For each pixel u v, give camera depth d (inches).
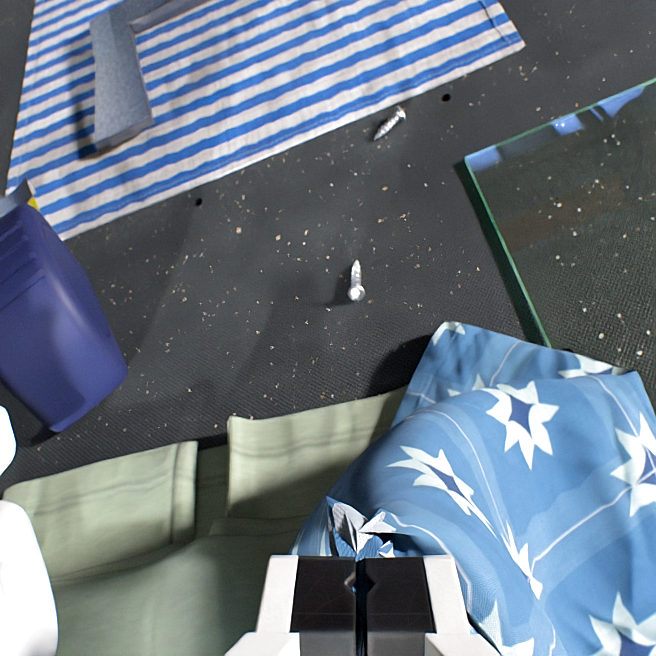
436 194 11.65
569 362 8.81
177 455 10.03
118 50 16.16
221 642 7.84
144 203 13.65
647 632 6.97
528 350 8.97
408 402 9.23
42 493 10.37
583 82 12.09
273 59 15.04
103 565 9.42
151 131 14.88
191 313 11.76
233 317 11.44
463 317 10.20
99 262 13.13
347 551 3.87
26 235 9.86
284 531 8.90
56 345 9.77
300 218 12.25
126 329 11.99
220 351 11.14
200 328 11.51
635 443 7.60
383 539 4.03
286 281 11.54
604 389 7.83
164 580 8.67
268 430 9.88
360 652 3.43
